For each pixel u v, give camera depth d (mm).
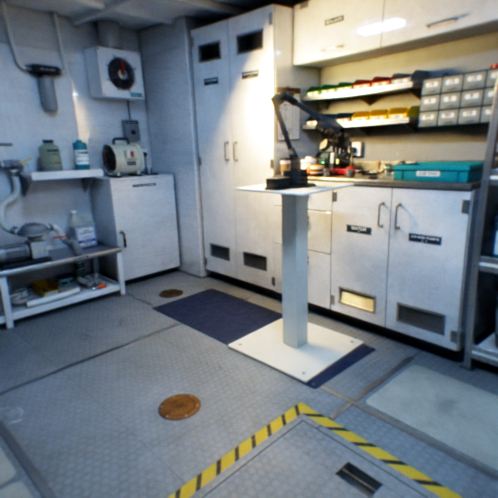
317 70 2977
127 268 3456
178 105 3413
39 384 2183
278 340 2472
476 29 2162
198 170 3444
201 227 3555
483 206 2006
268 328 2626
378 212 2298
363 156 2871
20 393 2121
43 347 2554
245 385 2075
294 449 1669
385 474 1558
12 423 1913
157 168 3806
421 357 2304
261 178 2936
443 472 1573
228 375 2163
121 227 3364
